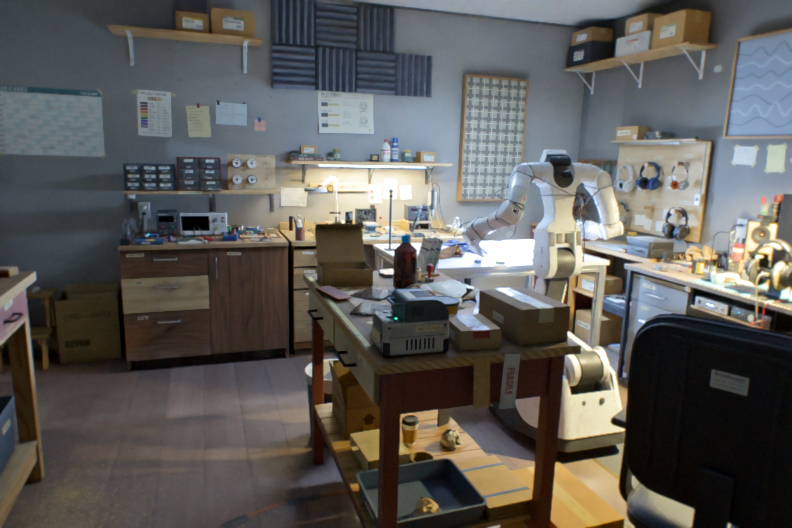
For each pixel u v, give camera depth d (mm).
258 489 2336
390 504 1524
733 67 3386
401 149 4407
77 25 3579
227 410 3037
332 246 2348
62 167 3702
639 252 3733
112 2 3615
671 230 3882
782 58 3106
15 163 3615
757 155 3336
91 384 3325
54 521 2107
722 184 3568
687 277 3139
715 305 2895
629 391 1386
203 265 3518
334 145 4236
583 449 2598
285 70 3985
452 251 3350
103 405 3059
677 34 3579
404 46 4261
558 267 2782
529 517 1751
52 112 3624
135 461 2522
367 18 4095
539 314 1564
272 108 4046
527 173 2687
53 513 2153
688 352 1241
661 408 1312
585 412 2619
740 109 3360
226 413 3002
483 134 4535
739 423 1201
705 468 1267
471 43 4423
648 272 3309
